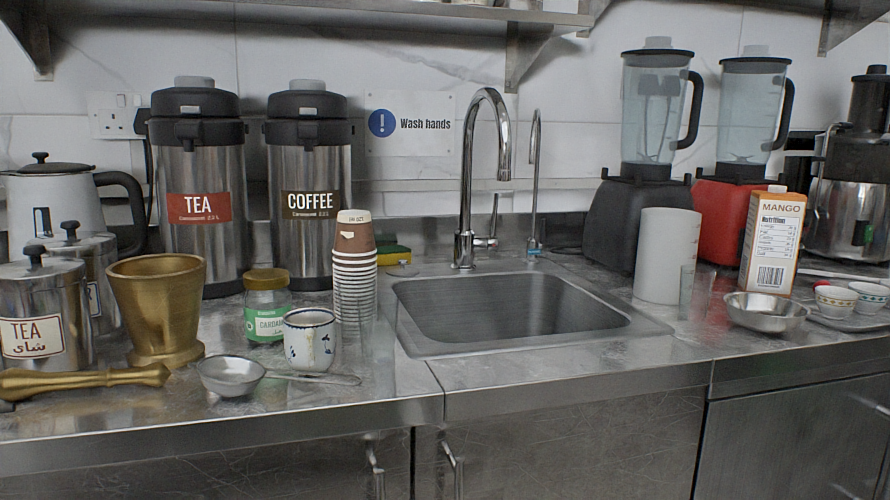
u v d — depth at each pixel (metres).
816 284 1.039
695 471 0.851
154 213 1.118
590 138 1.350
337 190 0.986
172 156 0.889
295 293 0.993
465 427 0.708
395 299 0.966
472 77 1.235
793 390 0.862
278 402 0.621
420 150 1.236
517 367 0.722
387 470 0.690
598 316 0.993
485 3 1.068
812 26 1.457
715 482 0.860
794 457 0.900
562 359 0.748
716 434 0.836
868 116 1.237
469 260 1.149
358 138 1.197
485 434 0.718
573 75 1.300
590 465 0.780
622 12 1.298
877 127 1.236
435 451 0.703
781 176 1.208
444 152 1.253
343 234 0.829
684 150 1.432
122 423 0.569
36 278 0.625
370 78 1.175
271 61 1.114
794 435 0.887
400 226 1.251
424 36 1.186
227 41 1.083
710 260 1.230
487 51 1.231
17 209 0.868
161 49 1.054
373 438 0.675
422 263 1.210
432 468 0.708
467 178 1.116
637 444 0.796
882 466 0.979
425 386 0.666
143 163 1.076
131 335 0.686
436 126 1.234
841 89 1.532
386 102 1.192
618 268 1.135
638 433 0.791
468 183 1.119
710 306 0.972
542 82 1.283
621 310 0.936
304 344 0.660
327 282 1.006
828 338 0.836
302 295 0.983
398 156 1.226
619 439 0.784
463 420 0.704
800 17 1.440
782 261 1.005
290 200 0.964
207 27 1.068
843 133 1.518
